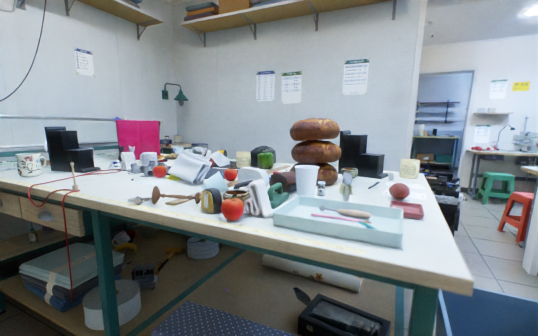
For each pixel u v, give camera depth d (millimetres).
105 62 2548
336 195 1008
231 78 2974
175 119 3398
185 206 844
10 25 1923
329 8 2370
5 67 1919
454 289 467
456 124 7211
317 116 2622
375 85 2356
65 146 1406
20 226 2081
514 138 4165
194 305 1152
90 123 2477
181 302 1385
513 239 2749
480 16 3443
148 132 1952
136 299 1284
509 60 4248
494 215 3513
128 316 1244
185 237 2191
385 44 2274
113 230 2776
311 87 2604
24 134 2051
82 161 1399
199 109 3232
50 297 1332
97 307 1189
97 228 981
